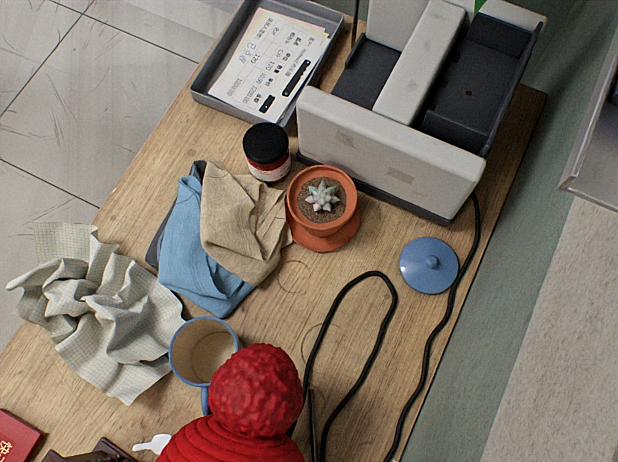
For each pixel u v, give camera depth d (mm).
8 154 1638
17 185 1601
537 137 753
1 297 1482
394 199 734
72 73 1739
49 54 1766
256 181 758
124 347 666
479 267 731
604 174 225
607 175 224
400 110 622
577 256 367
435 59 647
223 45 845
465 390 500
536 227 519
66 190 1595
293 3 871
